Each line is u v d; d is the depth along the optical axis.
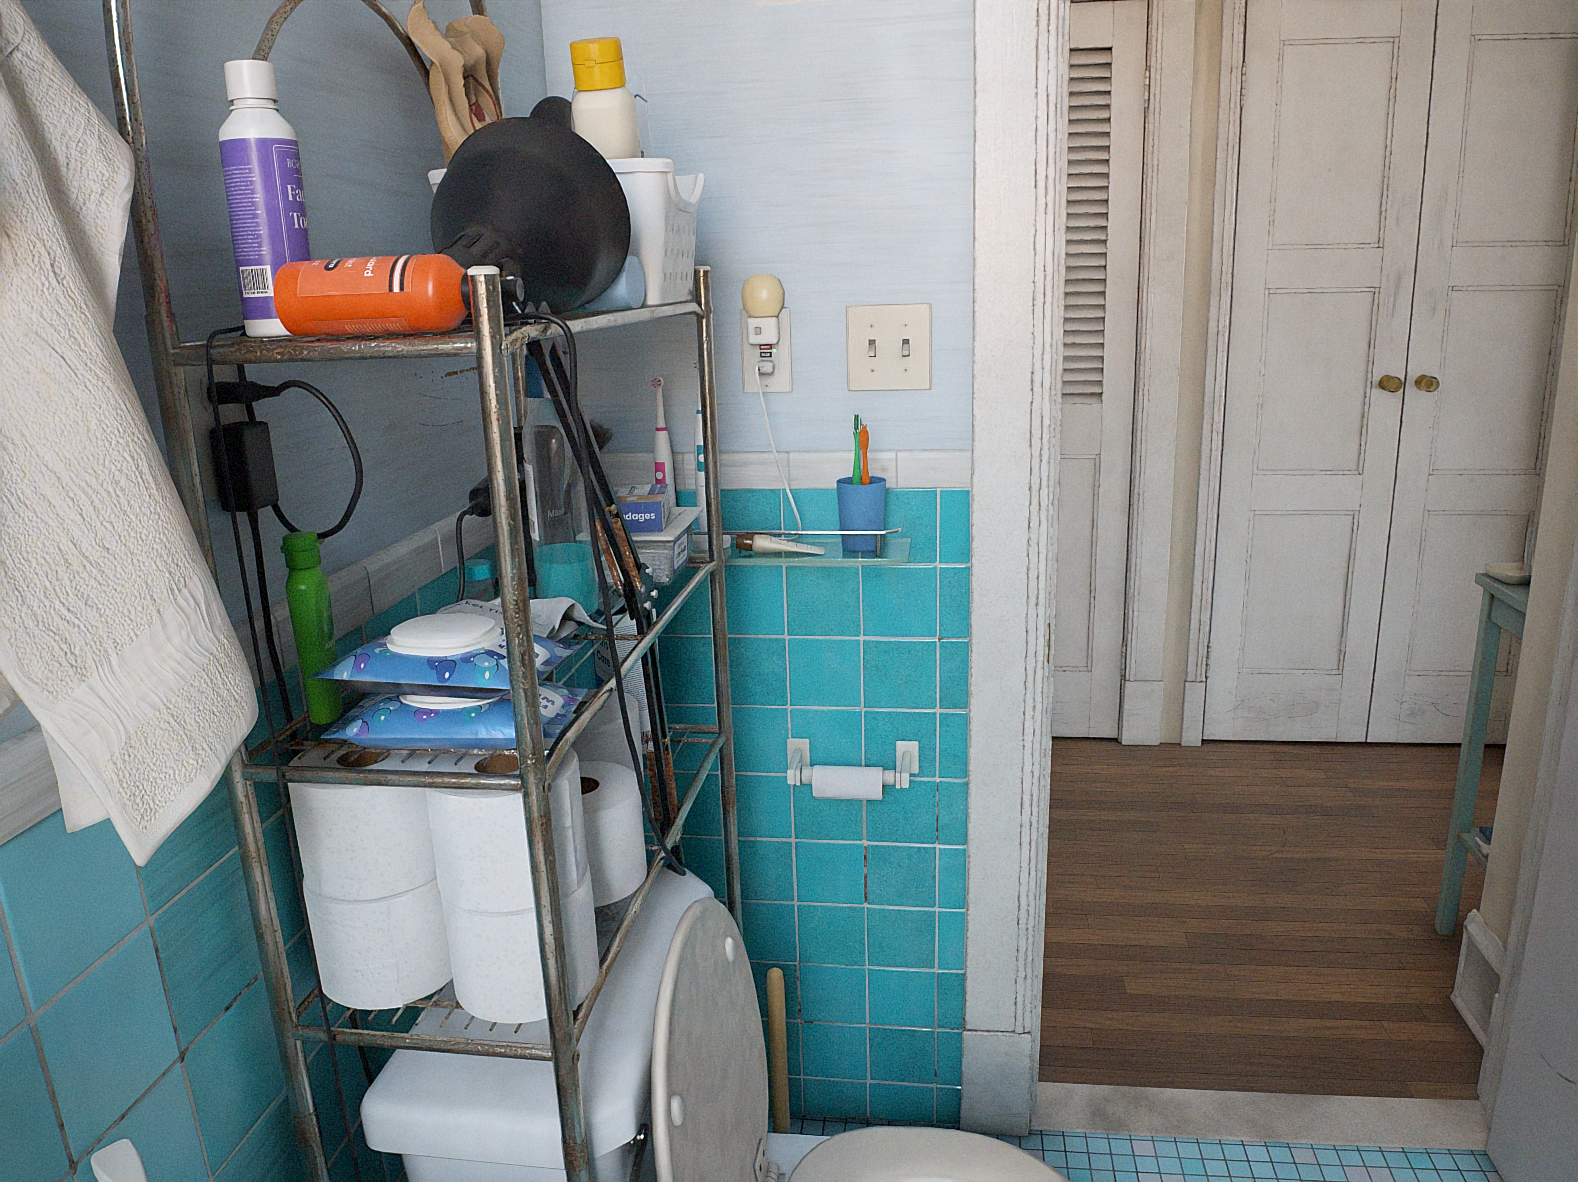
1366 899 2.494
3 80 0.536
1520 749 1.927
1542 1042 1.586
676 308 1.171
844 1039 1.863
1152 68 2.862
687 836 1.802
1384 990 2.177
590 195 0.923
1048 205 1.462
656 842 1.812
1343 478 3.089
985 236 1.483
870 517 1.520
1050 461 1.563
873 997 1.834
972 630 1.631
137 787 0.608
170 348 0.739
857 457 1.563
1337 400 3.043
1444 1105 1.858
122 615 0.595
